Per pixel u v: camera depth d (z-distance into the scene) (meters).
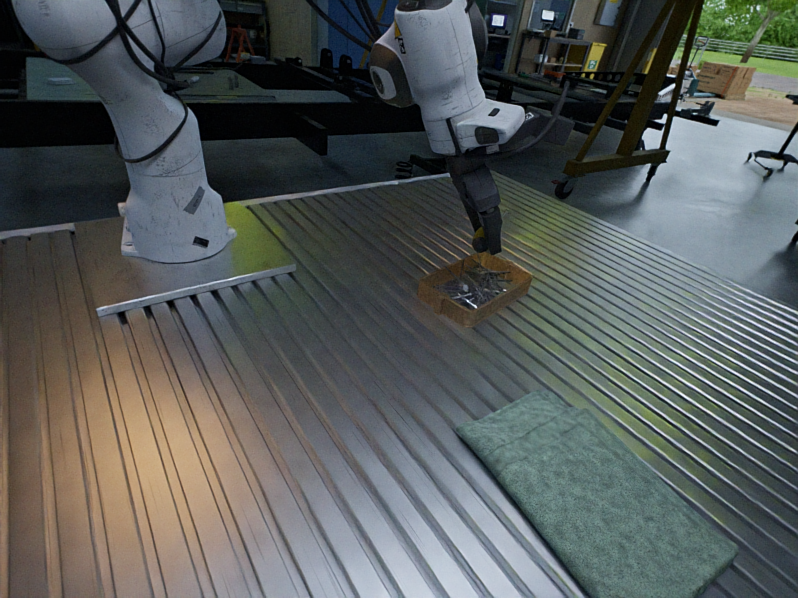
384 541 0.398
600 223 1.109
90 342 0.564
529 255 0.920
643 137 5.903
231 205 0.916
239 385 0.547
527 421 0.516
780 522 0.465
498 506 0.439
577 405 0.567
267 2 7.409
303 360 0.579
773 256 2.984
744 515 0.463
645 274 0.899
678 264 0.956
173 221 0.684
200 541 0.381
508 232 0.997
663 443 0.531
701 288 0.875
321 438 0.481
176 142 0.630
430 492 0.443
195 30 0.593
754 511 0.468
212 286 0.681
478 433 0.487
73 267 0.695
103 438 0.453
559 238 1.001
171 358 0.556
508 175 3.849
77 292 0.644
